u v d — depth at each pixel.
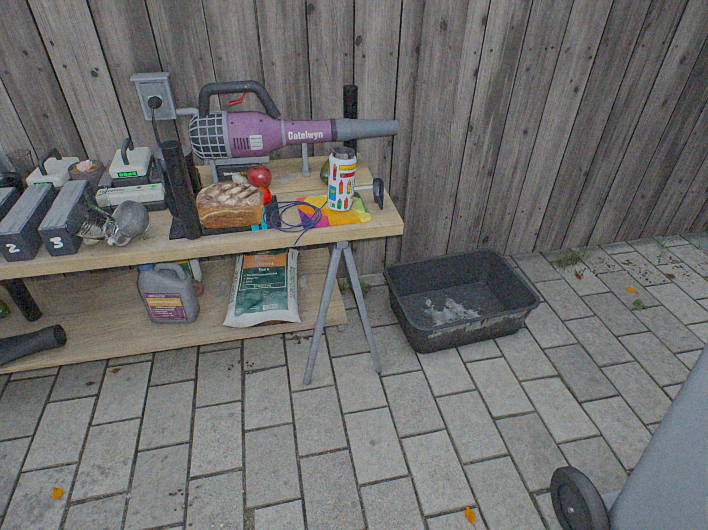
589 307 1.887
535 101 1.610
